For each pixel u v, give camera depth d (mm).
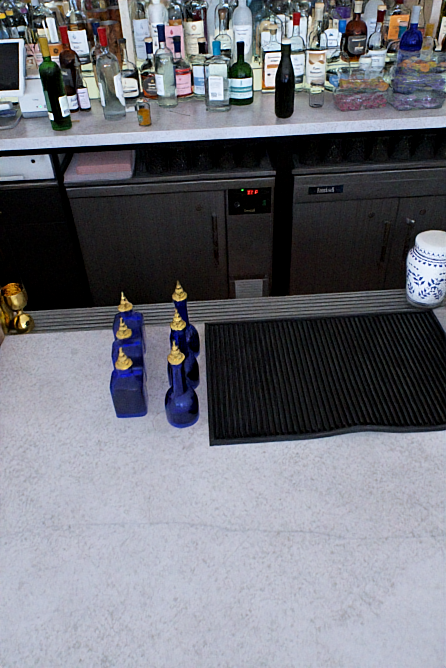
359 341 1017
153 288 2432
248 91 2126
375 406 894
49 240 2259
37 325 1118
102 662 616
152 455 839
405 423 867
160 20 2205
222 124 1996
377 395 915
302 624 641
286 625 640
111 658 619
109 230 2237
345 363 972
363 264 2414
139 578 690
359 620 642
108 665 613
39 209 2160
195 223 2239
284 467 814
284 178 2136
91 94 2281
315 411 884
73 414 910
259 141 2019
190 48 2269
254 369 976
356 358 990
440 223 2304
